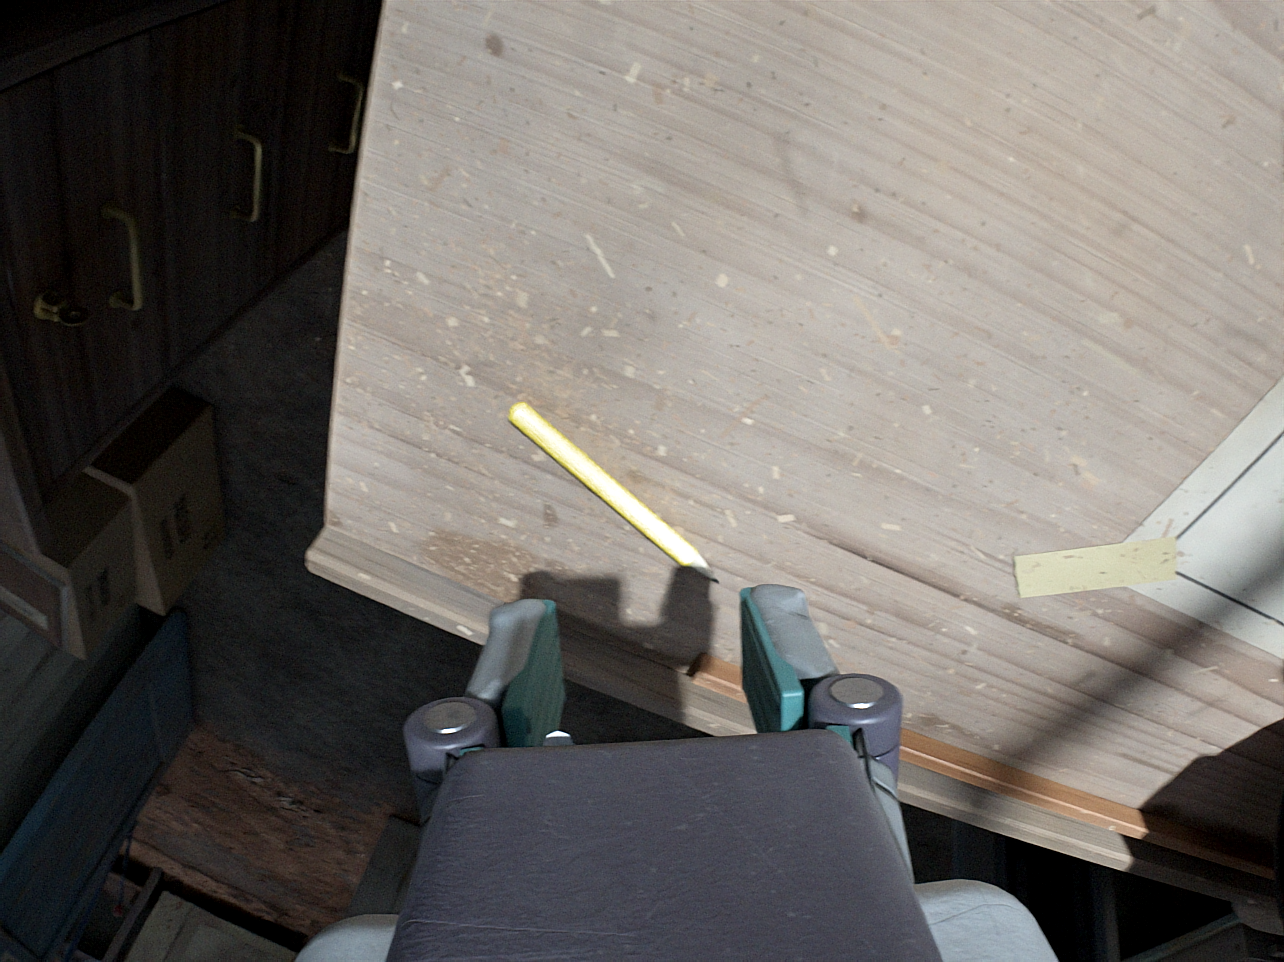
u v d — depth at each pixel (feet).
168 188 2.376
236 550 6.417
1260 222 0.528
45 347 2.096
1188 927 5.352
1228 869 1.076
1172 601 0.778
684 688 1.022
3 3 1.709
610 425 0.799
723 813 0.173
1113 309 0.605
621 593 0.957
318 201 3.480
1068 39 0.490
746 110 0.578
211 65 2.293
